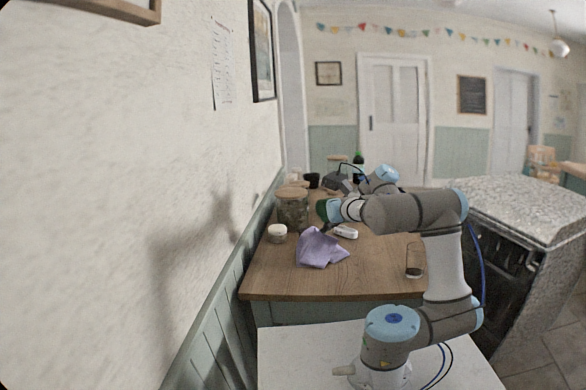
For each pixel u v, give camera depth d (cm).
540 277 96.2
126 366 32.5
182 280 54.9
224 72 78.9
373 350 46.3
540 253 97.7
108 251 34.4
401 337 43.4
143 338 38.6
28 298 20.0
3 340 15.1
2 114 17.5
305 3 332.0
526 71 343.9
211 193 72.7
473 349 56.5
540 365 111.3
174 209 53.8
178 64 52.4
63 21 21.8
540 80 345.4
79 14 23.8
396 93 384.7
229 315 77.5
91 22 26.4
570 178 208.3
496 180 150.7
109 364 29.2
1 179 18.3
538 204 113.5
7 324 16.3
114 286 34.6
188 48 55.6
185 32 53.0
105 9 26.0
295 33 291.3
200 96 64.5
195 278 60.8
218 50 72.6
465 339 60.4
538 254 98.8
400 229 50.1
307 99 398.0
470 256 138.3
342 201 70.6
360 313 85.7
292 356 61.8
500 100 385.1
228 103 83.8
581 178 187.1
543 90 352.2
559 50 226.1
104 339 29.9
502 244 116.8
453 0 149.7
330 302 84.6
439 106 385.2
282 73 335.9
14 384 13.7
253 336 100.0
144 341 38.7
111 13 28.1
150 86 43.7
